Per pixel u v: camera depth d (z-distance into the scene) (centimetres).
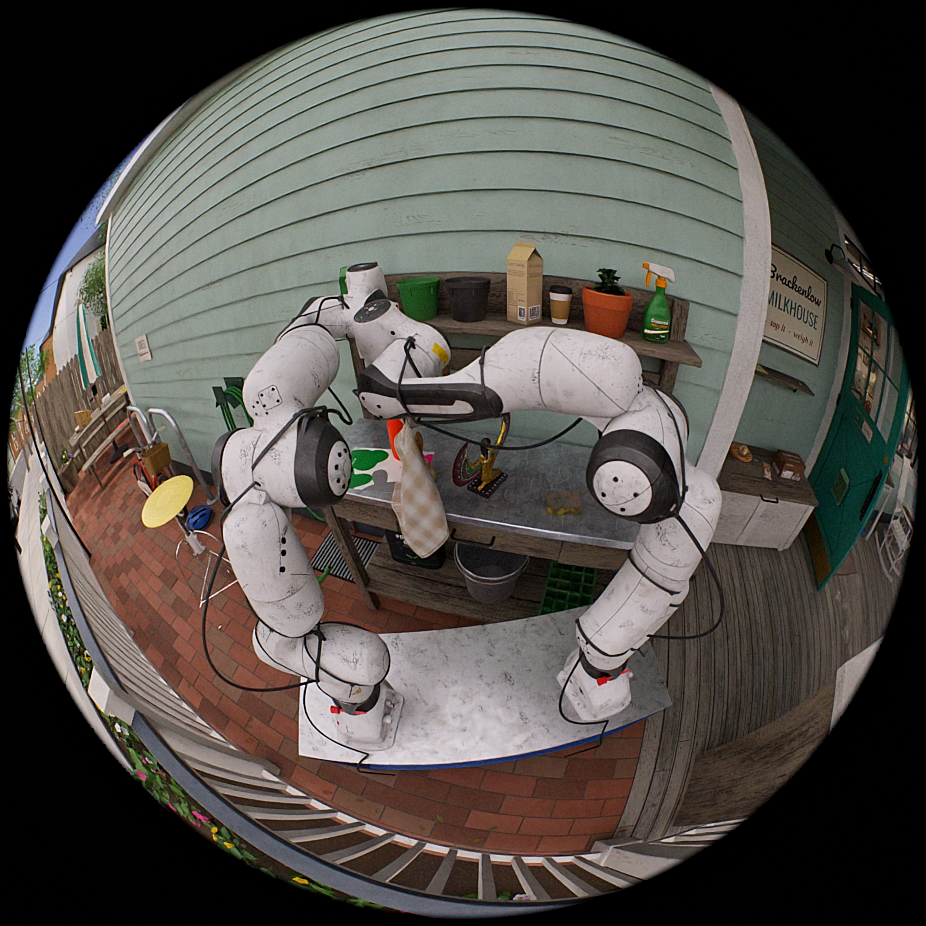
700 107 29.4
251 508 36.9
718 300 78.4
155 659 116.8
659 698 64.5
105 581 149.1
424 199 87.8
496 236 91.0
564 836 65.0
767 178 65.4
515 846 64.1
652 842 39.1
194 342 152.1
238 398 155.7
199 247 111.5
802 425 152.5
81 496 230.7
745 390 90.5
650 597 44.2
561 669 76.6
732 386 91.9
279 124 67.3
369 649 48.1
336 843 59.4
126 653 79.1
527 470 110.9
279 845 18.7
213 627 145.7
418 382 48.5
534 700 70.6
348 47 33.7
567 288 87.9
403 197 88.6
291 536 39.7
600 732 60.8
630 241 78.6
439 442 124.6
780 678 92.8
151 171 65.8
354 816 71.0
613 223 77.2
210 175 82.6
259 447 38.8
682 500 33.9
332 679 46.0
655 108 41.1
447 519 99.4
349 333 66.3
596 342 37.0
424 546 101.0
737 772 42.8
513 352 41.7
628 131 54.0
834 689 20.5
